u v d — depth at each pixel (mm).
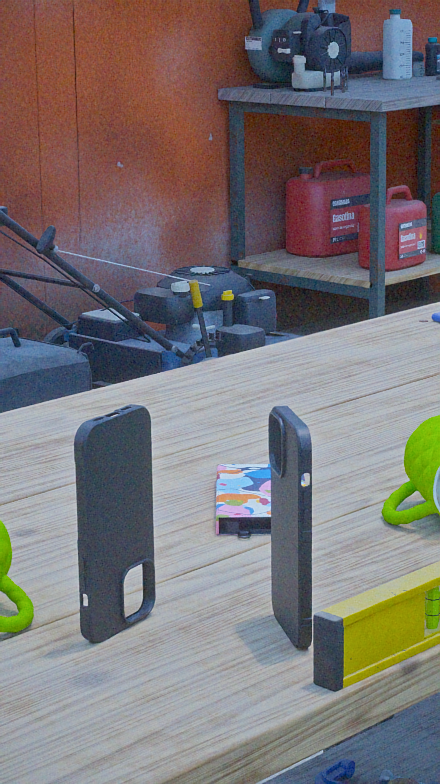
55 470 1735
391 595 1258
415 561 1475
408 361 2145
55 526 1574
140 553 1345
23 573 1460
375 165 5468
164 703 1213
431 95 5538
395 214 5669
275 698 1219
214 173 5885
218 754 1141
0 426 1890
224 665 1274
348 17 5688
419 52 6308
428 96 5528
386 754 2244
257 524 1561
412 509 1542
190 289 4970
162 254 5775
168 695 1226
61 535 1550
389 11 6015
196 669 1268
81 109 5428
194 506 1622
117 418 1298
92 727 1178
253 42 5749
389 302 6659
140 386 2046
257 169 6029
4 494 1664
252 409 1943
